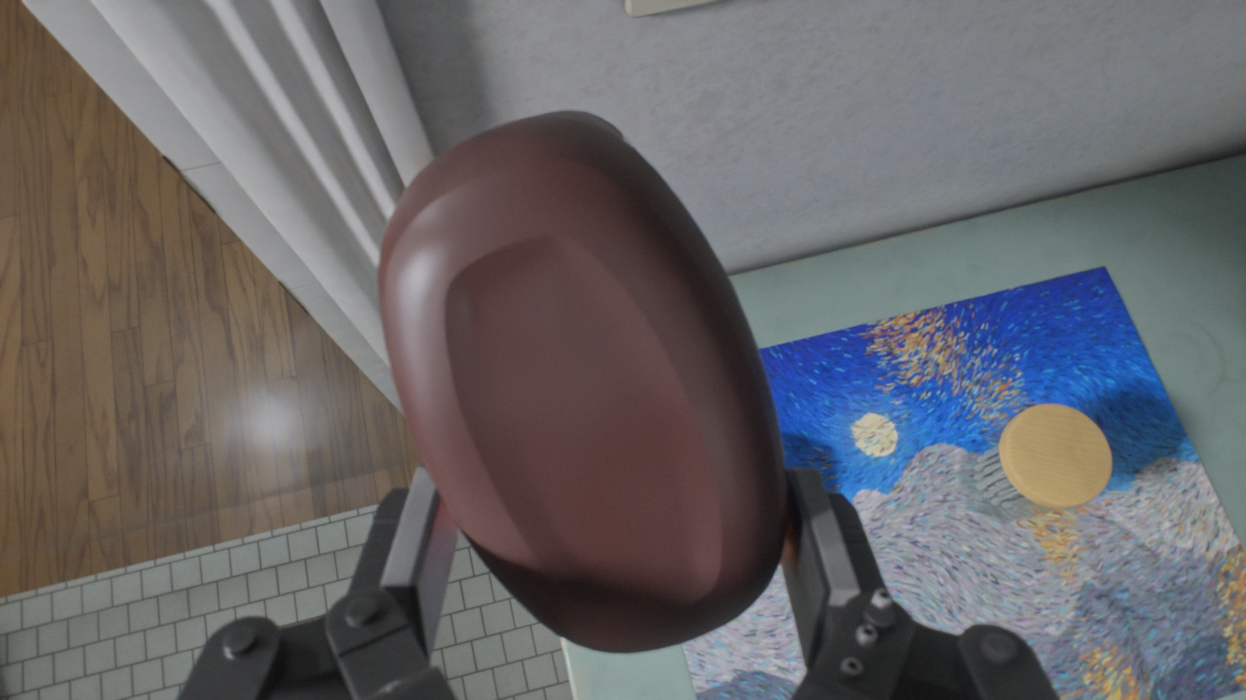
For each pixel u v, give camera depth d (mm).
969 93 553
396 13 366
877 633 137
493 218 136
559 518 153
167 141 404
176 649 1403
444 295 139
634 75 448
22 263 1647
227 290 1624
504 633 1408
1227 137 734
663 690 615
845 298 720
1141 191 753
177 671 1391
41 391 1557
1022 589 637
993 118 594
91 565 1450
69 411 1544
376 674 128
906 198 684
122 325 1601
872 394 689
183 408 1545
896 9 451
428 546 155
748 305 718
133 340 1591
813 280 725
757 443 150
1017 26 494
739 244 686
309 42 345
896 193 671
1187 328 708
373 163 433
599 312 141
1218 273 725
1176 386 691
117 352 1583
